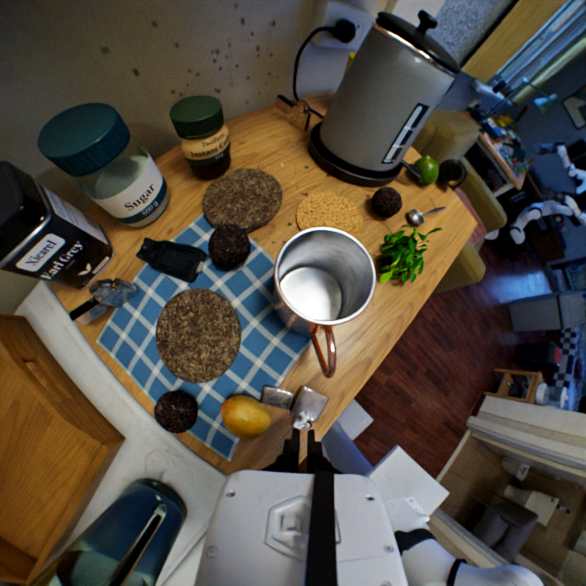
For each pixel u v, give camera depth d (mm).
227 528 51
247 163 204
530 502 1650
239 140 195
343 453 643
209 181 181
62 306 94
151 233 149
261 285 215
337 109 166
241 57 106
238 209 190
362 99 143
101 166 55
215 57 86
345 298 247
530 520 1094
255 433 167
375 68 106
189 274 170
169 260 160
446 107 669
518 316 1883
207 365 173
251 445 196
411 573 198
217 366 177
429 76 107
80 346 107
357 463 573
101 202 76
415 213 318
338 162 241
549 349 1618
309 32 115
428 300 1436
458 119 619
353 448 683
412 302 308
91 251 91
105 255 110
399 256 243
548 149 912
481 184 955
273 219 223
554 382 1954
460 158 825
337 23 107
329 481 100
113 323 125
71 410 79
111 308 125
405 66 99
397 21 66
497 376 1818
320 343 244
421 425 1355
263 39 97
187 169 164
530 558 1024
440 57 86
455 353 1534
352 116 167
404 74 107
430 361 1413
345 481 104
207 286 186
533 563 907
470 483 1631
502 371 1692
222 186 179
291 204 234
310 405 221
